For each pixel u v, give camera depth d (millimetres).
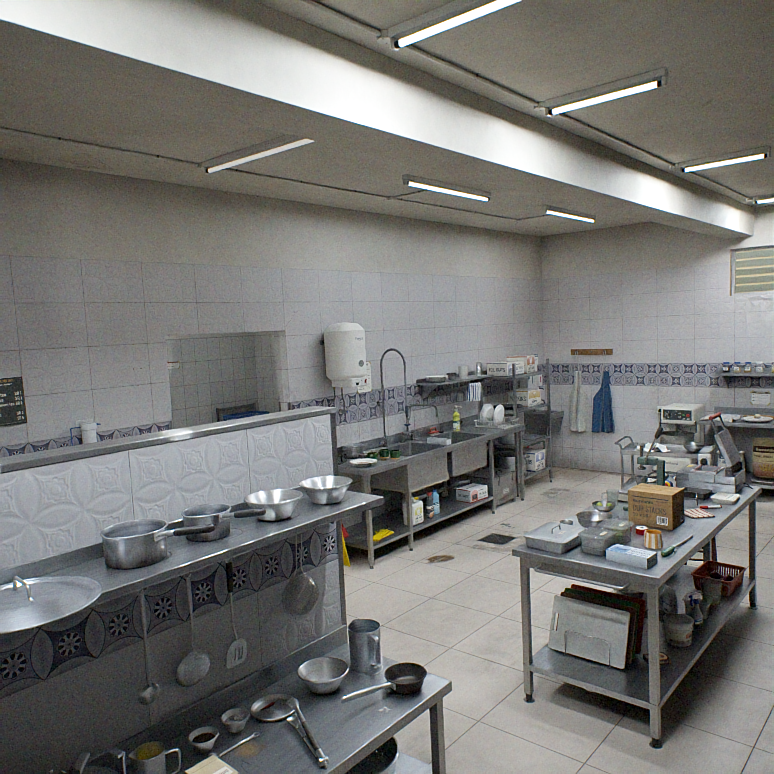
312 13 2543
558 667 3794
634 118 4107
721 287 8275
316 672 2538
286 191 5724
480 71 3209
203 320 5462
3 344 4341
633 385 9078
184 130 3904
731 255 8242
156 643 2189
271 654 2555
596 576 3522
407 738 3580
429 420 7795
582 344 9477
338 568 2819
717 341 8364
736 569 4882
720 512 4301
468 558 6250
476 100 3515
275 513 2299
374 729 2212
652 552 3479
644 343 8930
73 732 1993
